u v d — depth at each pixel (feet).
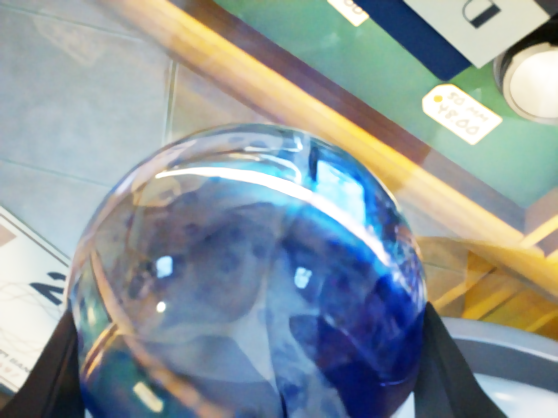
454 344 0.607
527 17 0.595
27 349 0.993
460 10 0.600
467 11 0.599
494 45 0.613
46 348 0.590
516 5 0.591
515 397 0.776
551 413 0.779
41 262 0.892
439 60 0.636
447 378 0.579
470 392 0.567
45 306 0.937
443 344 0.606
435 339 0.610
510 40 0.608
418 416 0.638
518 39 0.607
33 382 0.562
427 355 0.612
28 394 0.553
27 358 1.005
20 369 1.021
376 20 0.623
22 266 0.901
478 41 0.613
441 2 0.598
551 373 0.795
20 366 1.017
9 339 0.987
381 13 0.619
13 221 0.859
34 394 0.553
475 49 0.617
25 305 0.942
